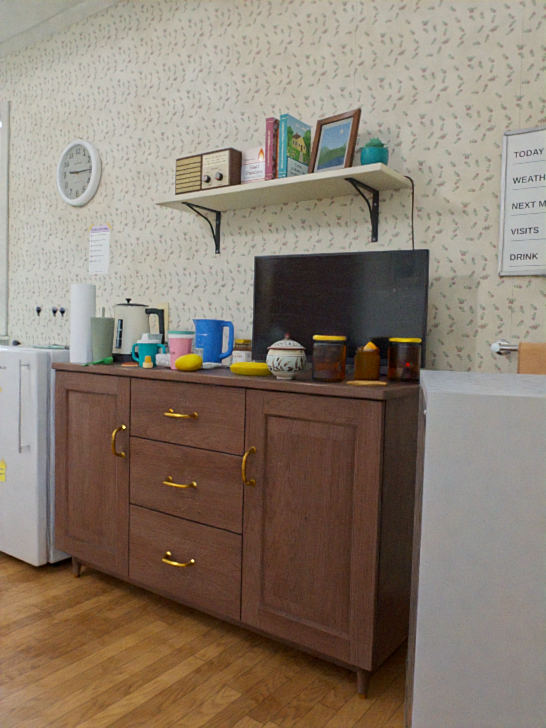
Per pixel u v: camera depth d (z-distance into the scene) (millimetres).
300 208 2018
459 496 716
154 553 1822
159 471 1797
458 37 1687
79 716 1371
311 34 1972
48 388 2151
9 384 2196
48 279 2873
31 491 2133
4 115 3035
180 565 1702
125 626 1806
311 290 1791
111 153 2577
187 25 2296
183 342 1817
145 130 2449
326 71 1943
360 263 1717
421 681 737
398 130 1803
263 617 1582
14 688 1470
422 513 727
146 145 2448
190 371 1772
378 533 1387
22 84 2963
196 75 2276
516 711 713
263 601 1590
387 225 1835
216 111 2223
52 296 2858
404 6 1779
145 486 1836
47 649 1658
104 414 1942
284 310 1835
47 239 2869
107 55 2577
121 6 2516
